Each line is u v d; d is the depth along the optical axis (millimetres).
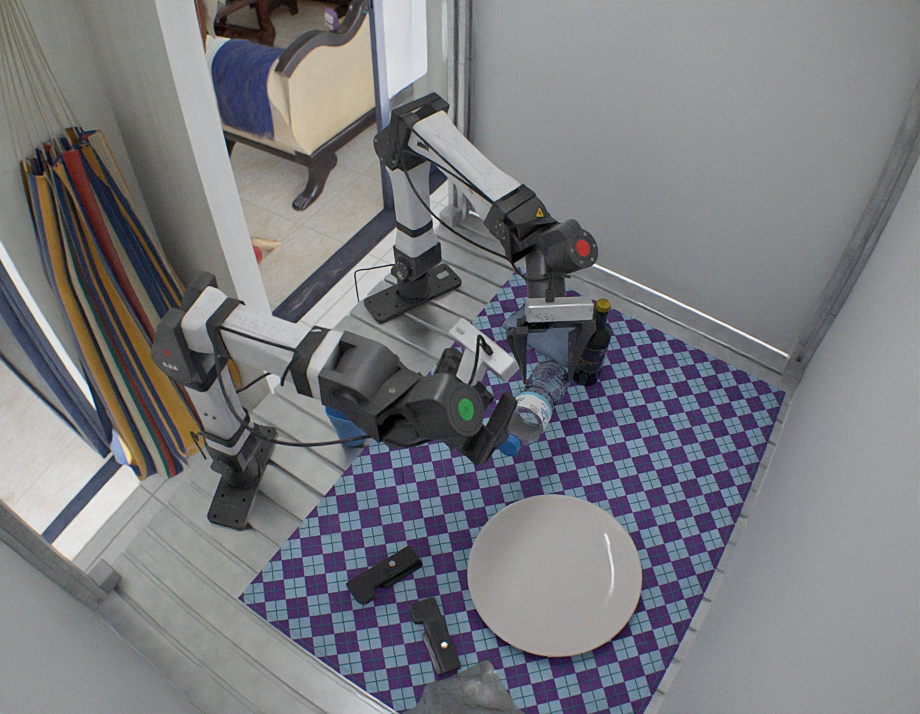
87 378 1610
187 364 762
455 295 1372
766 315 1245
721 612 854
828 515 594
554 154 1287
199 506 1073
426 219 1185
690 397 1212
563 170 1303
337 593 985
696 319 1334
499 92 1252
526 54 1154
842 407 753
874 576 394
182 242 1602
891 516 420
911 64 742
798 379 1200
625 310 1348
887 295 740
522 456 1138
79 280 1364
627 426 1174
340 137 2794
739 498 1078
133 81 1218
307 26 4160
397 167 1081
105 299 1431
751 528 979
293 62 2270
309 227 2802
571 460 1132
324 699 881
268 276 2620
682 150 1112
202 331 720
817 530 607
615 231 1335
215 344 702
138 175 1492
